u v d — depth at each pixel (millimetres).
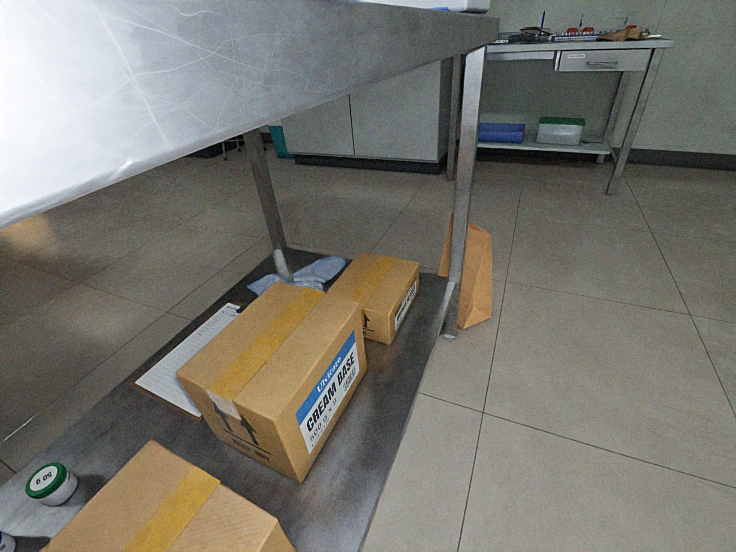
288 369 513
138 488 430
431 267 1438
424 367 743
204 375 514
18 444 888
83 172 71
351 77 168
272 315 616
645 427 817
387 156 2322
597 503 695
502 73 2302
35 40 60
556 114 2310
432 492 738
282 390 483
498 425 853
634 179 2059
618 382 926
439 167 2307
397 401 679
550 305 1198
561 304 1198
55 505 550
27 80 60
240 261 1582
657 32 1883
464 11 498
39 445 883
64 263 1685
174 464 454
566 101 2245
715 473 719
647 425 821
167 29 81
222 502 412
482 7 558
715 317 1092
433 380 977
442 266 1176
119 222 2053
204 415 581
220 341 571
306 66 134
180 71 87
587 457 772
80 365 1112
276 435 475
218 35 95
